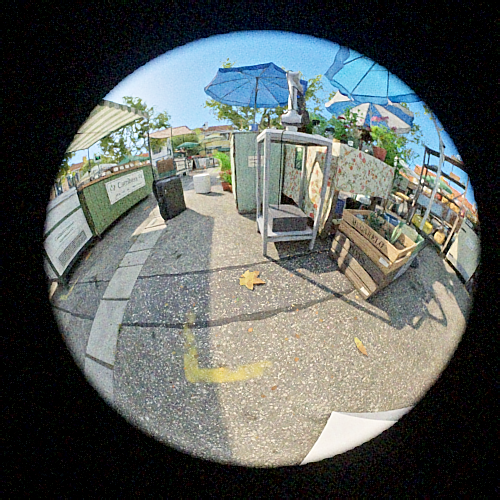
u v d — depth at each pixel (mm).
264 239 832
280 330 532
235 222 1297
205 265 838
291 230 881
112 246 979
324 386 316
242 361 420
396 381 213
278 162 1196
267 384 346
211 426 179
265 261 879
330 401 257
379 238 496
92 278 594
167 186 1223
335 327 521
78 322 260
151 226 1296
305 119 726
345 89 574
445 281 556
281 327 544
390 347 367
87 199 716
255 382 353
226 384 338
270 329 537
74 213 546
